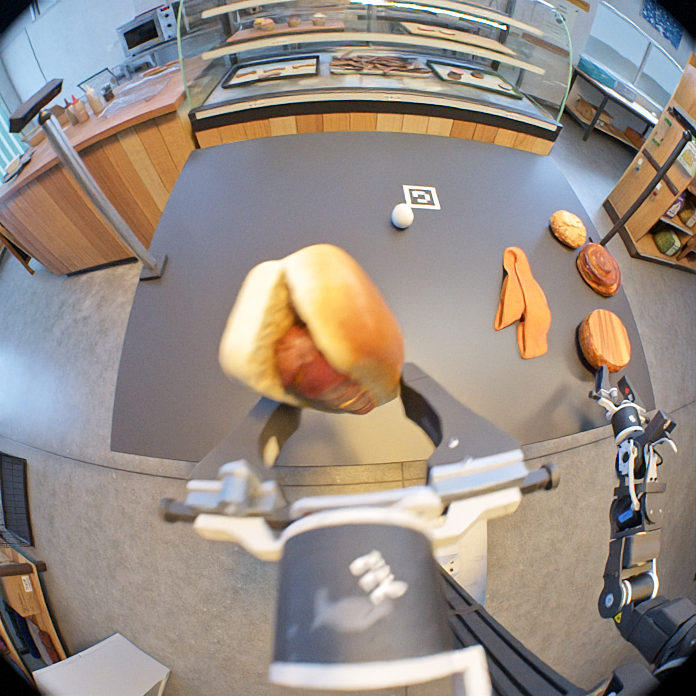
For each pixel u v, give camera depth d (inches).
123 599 33.39
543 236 24.70
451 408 5.54
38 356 51.33
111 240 49.70
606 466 42.97
